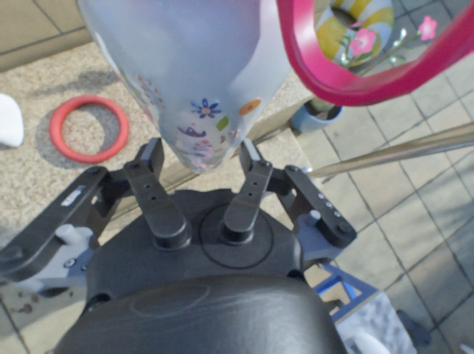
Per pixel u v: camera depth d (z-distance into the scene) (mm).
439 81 1191
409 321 962
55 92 345
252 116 71
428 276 1025
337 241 73
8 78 336
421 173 1093
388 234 1016
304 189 94
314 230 82
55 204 71
